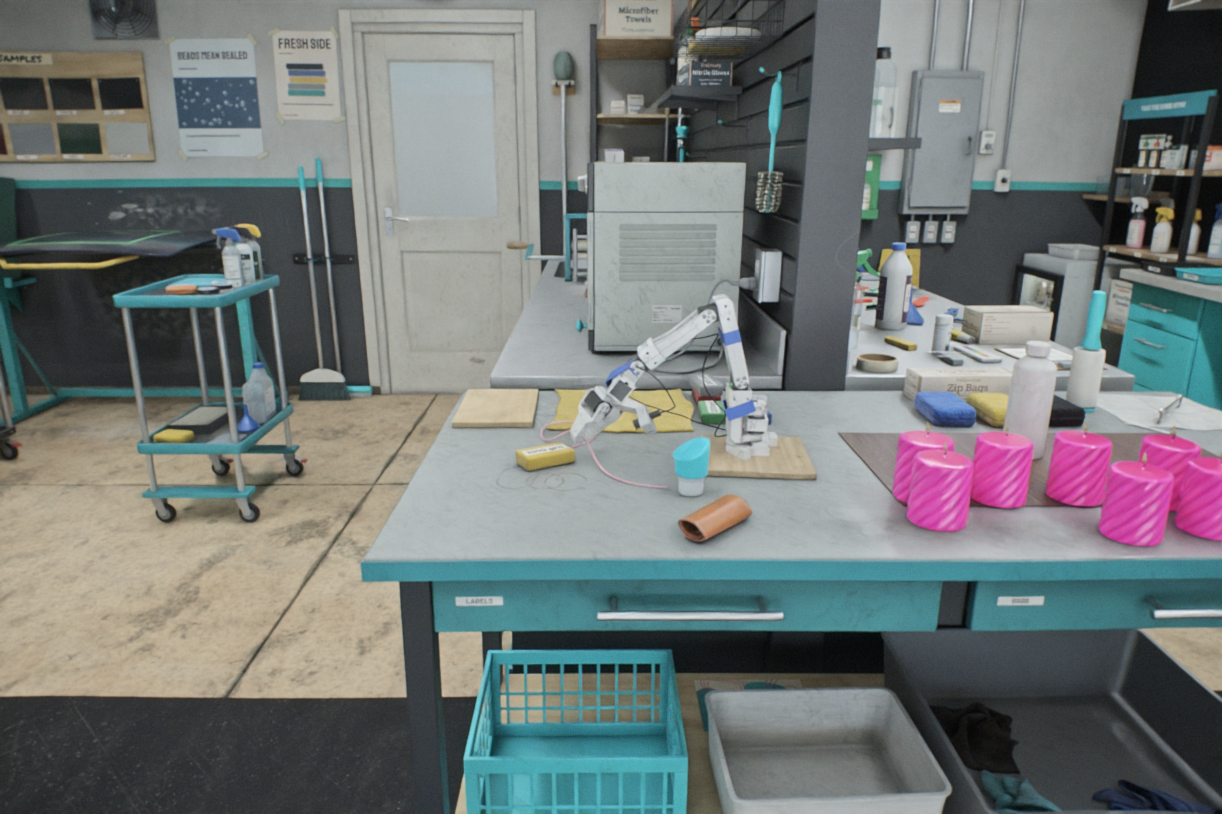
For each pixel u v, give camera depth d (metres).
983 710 1.677
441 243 4.613
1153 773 1.554
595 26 3.559
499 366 1.828
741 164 1.816
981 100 4.347
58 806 1.748
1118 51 4.364
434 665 1.078
